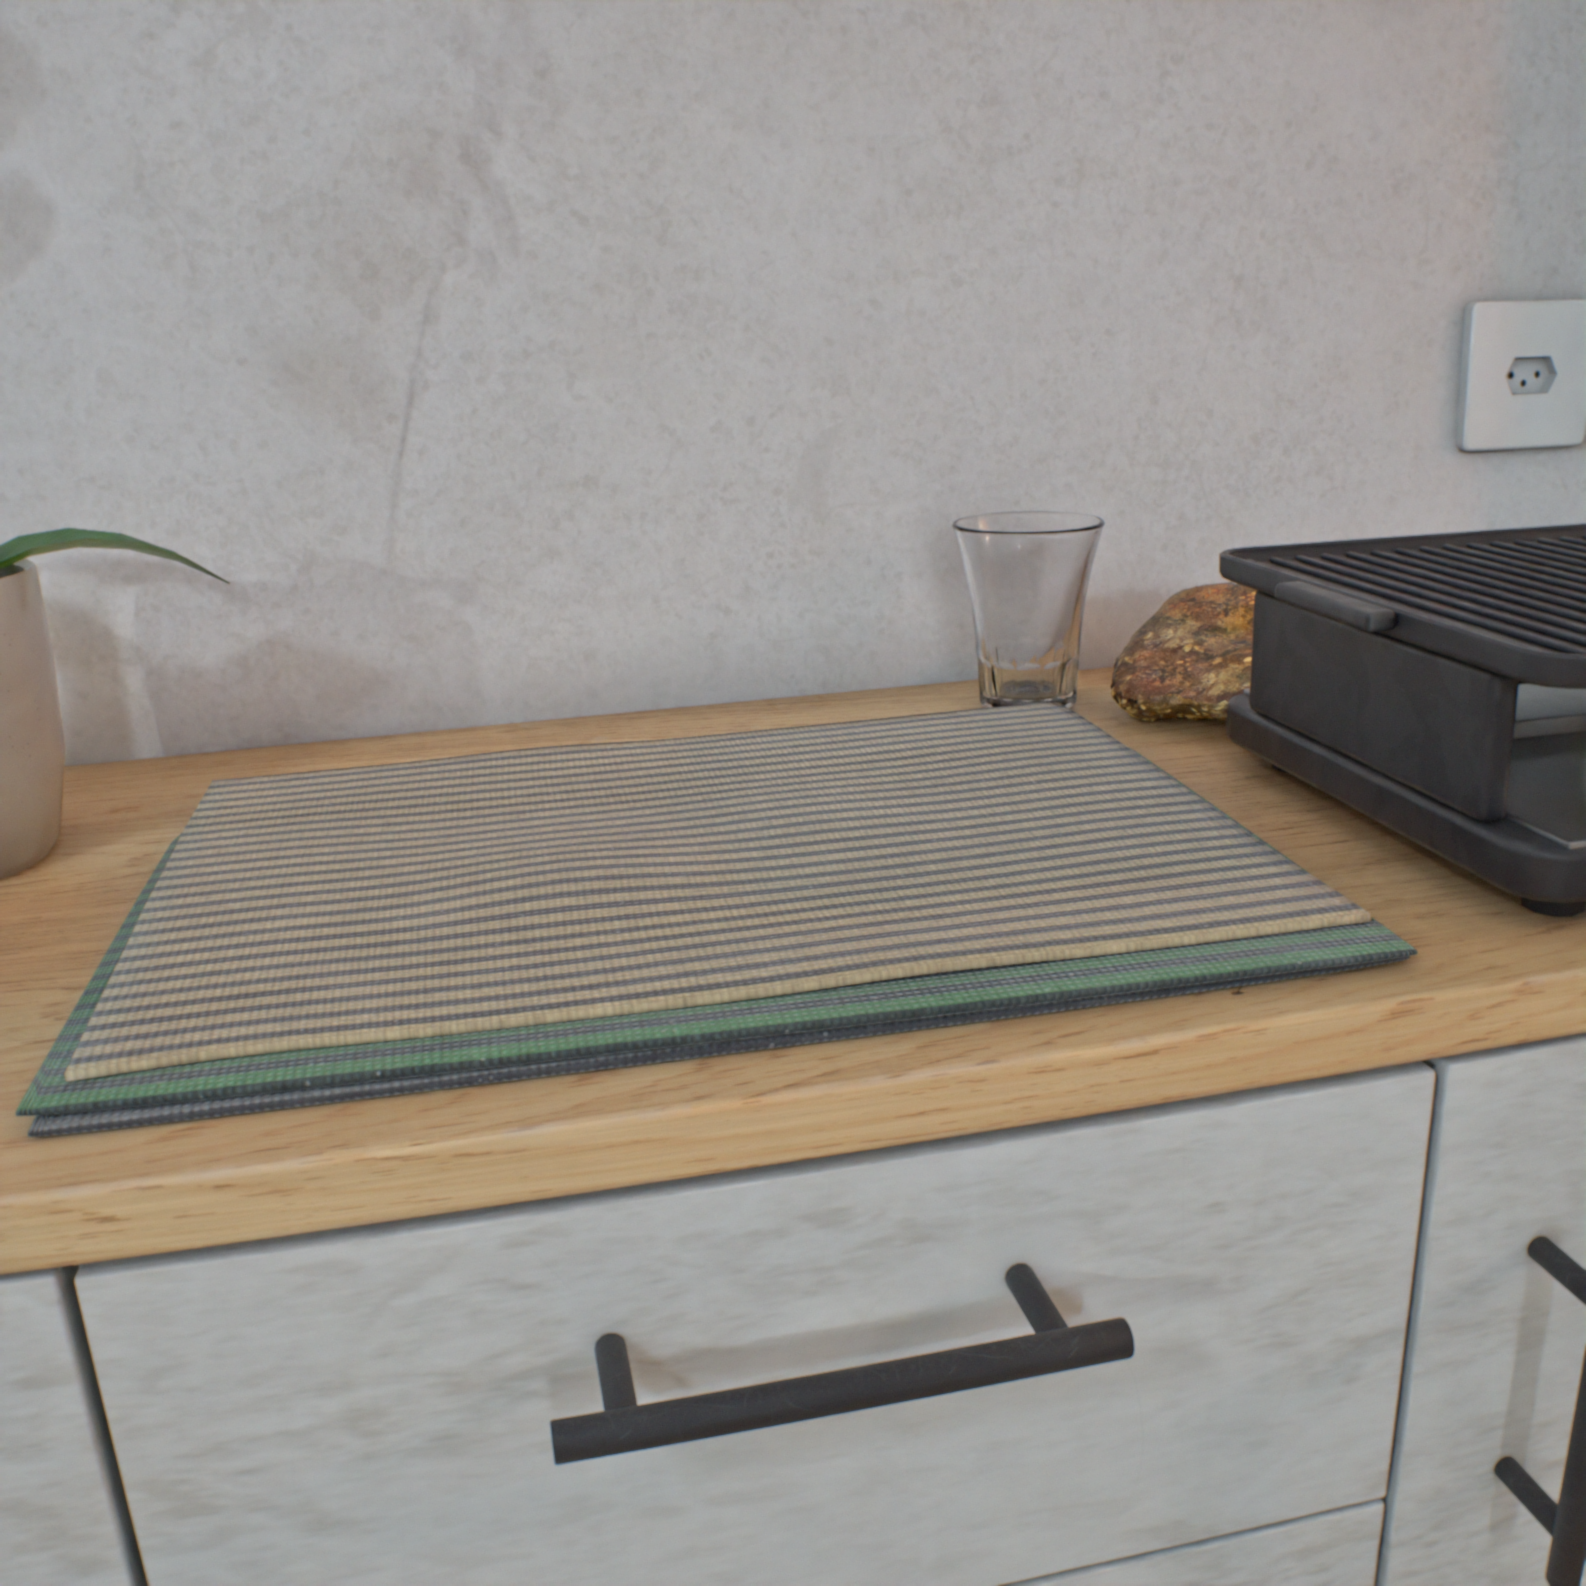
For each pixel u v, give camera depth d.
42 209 0.724
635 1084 0.445
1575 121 0.881
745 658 0.866
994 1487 0.499
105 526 0.772
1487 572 0.642
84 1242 0.404
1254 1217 0.490
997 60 0.802
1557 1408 0.549
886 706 0.845
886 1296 0.467
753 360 0.820
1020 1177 0.465
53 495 0.762
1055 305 0.847
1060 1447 0.500
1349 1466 0.533
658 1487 0.470
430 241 0.767
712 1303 0.454
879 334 0.830
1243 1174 0.484
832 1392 0.421
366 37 0.734
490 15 0.743
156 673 0.799
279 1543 0.447
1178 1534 0.524
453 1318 0.437
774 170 0.794
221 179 0.738
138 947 0.525
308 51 0.730
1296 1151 0.486
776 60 0.778
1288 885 0.538
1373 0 0.835
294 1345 0.429
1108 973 0.483
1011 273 0.836
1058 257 0.839
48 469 0.758
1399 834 0.618
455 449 0.799
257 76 0.728
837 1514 0.488
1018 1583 0.517
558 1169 0.428
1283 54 0.833
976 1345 0.436
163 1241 0.409
